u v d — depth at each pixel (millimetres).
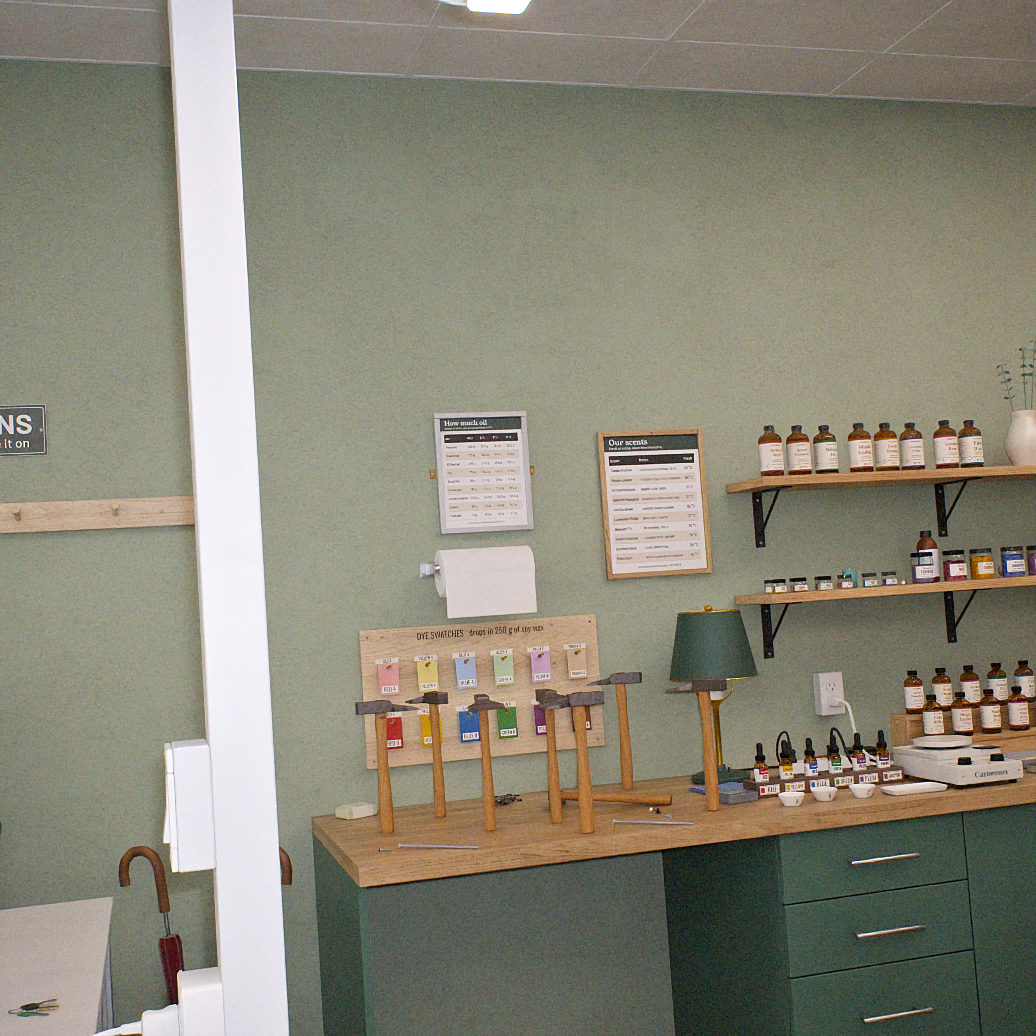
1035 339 3876
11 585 3051
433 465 3348
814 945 2800
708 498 3550
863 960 2829
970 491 3776
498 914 3306
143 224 3196
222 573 1265
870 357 3720
